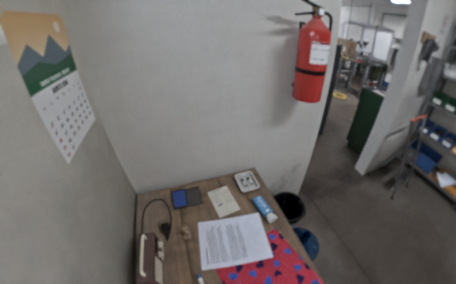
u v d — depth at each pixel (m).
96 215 0.478
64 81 0.420
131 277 0.550
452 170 1.432
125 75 0.607
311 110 0.988
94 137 0.587
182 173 0.961
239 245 0.667
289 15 0.650
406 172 1.506
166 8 0.522
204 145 0.902
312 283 0.511
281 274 0.556
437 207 1.288
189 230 0.713
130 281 0.530
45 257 0.229
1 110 0.200
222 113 0.831
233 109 0.836
